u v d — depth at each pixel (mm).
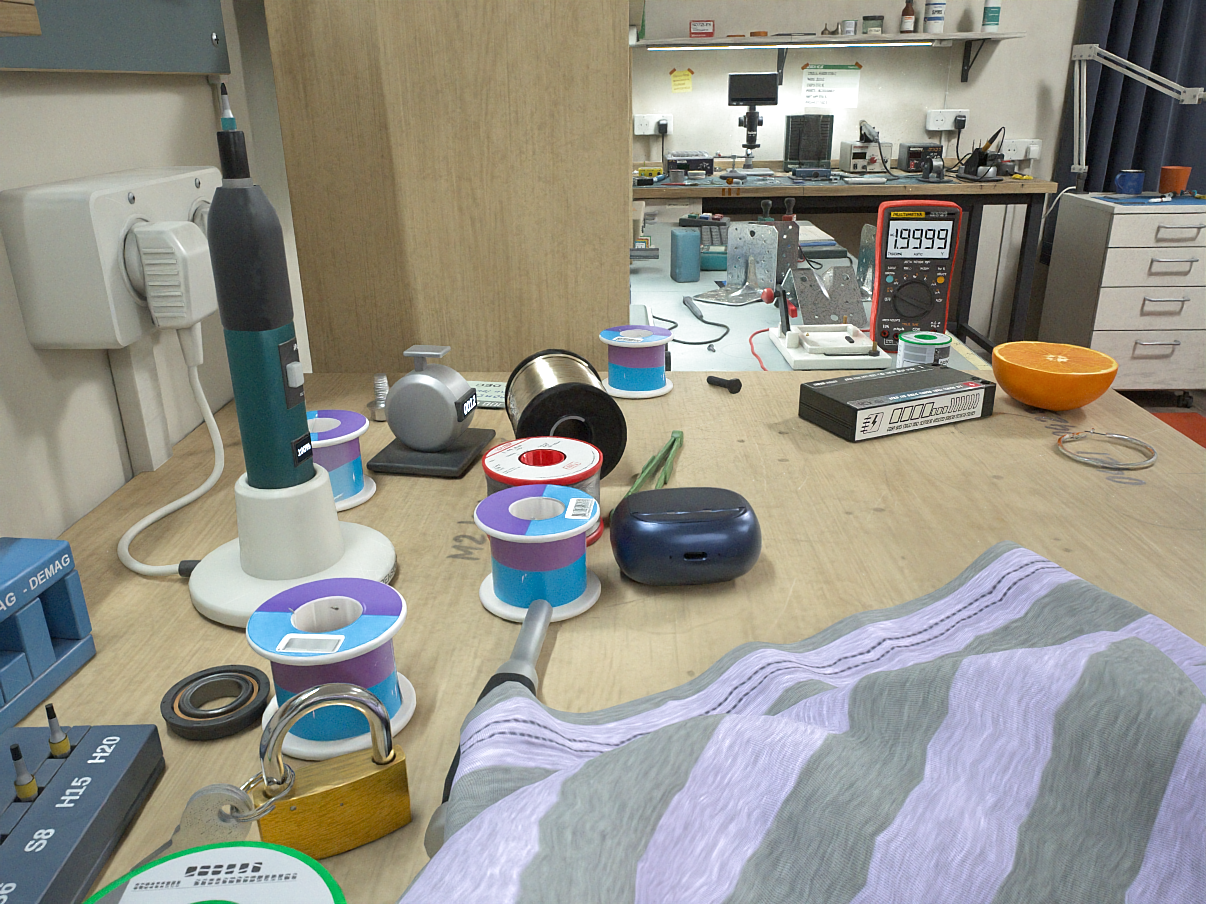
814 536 433
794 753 233
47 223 413
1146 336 3191
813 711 252
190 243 445
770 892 213
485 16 644
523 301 716
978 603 351
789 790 227
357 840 259
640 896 193
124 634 364
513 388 520
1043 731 221
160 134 554
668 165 3365
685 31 3466
